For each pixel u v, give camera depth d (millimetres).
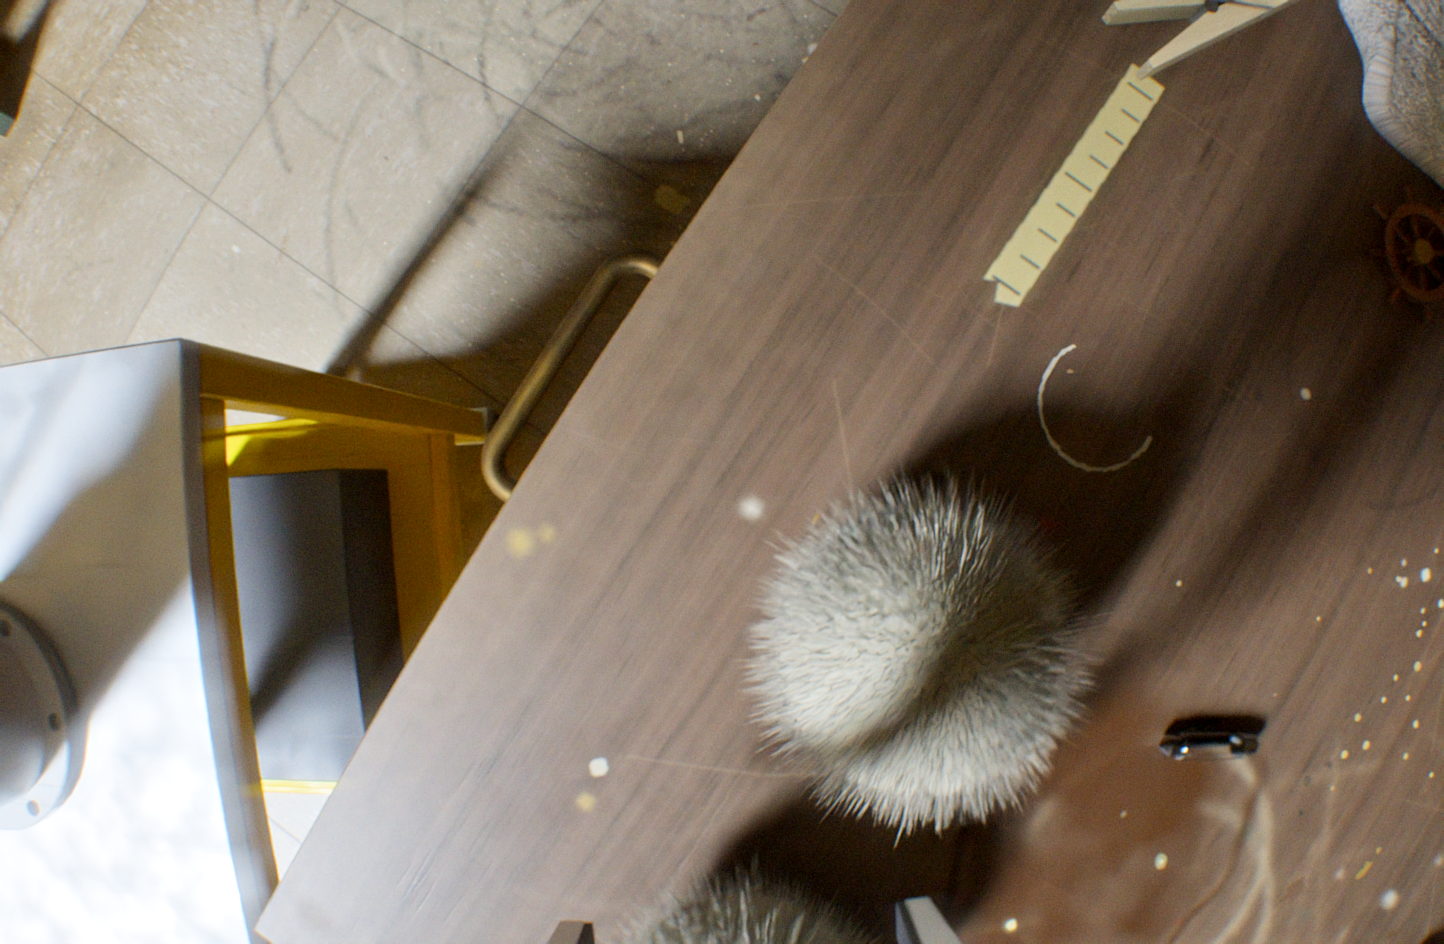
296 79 977
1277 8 220
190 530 363
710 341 226
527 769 224
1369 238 225
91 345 972
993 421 225
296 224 973
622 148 973
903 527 185
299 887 223
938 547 175
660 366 225
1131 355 225
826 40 227
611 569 225
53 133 979
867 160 226
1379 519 224
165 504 362
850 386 225
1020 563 177
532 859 223
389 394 629
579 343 968
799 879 223
